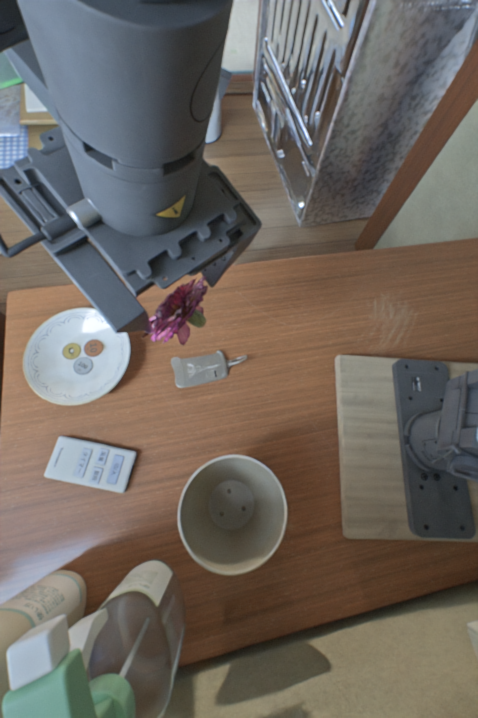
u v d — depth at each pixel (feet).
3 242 0.477
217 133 5.022
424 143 3.072
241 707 0.861
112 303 0.608
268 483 1.100
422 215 3.247
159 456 1.233
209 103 0.368
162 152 0.382
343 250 4.619
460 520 1.171
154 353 1.366
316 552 1.172
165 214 0.516
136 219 0.511
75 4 0.240
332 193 4.045
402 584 1.162
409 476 1.207
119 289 0.616
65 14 0.250
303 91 3.622
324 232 4.695
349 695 0.827
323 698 0.834
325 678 0.900
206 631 1.066
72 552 1.106
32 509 1.137
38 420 1.237
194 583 1.107
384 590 1.151
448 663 0.868
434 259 1.665
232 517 1.172
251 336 1.431
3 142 4.336
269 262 1.568
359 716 0.762
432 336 1.513
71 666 0.492
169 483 1.205
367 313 1.522
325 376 1.400
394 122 3.313
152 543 1.135
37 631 0.500
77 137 0.384
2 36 0.364
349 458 1.242
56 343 1.311
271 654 1.053
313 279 1.558
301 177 4.281
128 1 0.250
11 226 4.269
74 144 0.401
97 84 0.297
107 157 0.407
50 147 0.561
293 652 1.040
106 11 0.243
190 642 1.053
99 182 0.441
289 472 1.256
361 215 4.629
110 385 1.239
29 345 1.259
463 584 1.246
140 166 0.397
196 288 0.861
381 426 1.295
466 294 1.610
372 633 1.055
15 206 0.565
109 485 1.158
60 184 0.539
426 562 1.193
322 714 0.787
